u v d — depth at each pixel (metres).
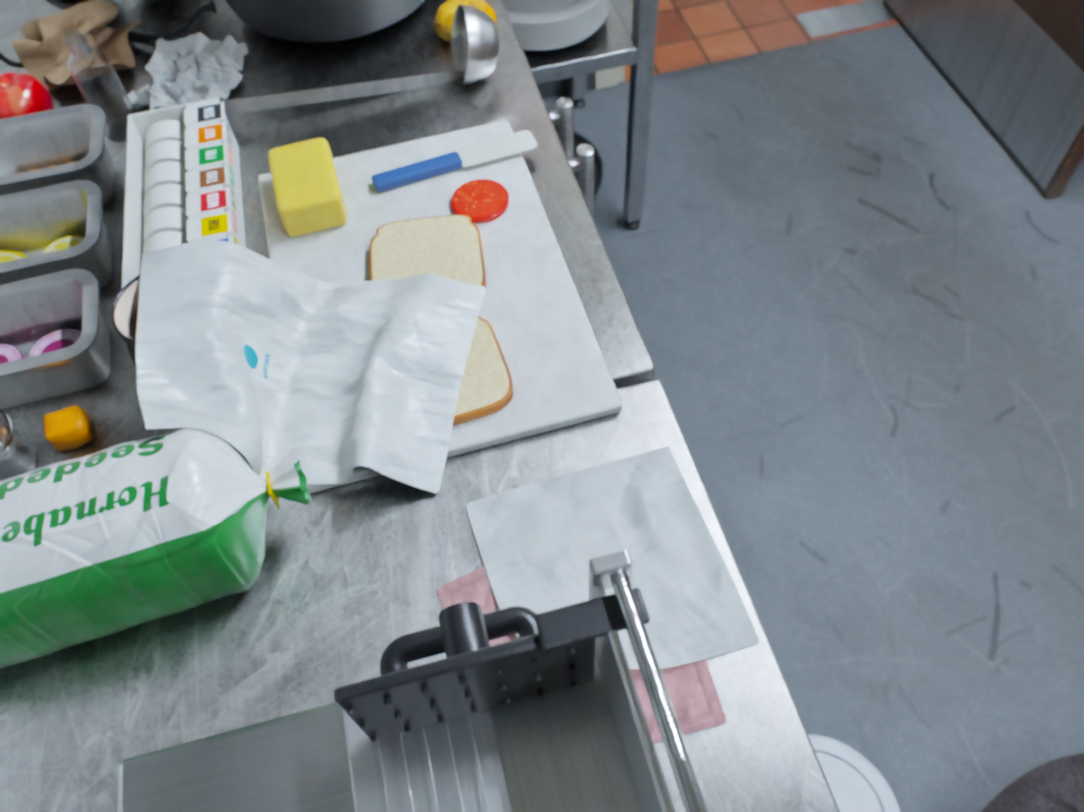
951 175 2.161
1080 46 1.886
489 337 0.784
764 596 1.593
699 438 1.784
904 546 1.632
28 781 0.616
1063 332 1.882
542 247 0.858
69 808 0.605
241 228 0.895
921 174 2.169
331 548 0.704
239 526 0.628
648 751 0.417
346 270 0.854
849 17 2.533
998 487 1.688
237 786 0.569
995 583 1.583
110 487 0.606
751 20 2.555
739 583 0.670
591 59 1.690
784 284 1.997
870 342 1.894
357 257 0.863
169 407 0.665
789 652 1.534
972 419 1.775
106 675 0.656
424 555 0.696
